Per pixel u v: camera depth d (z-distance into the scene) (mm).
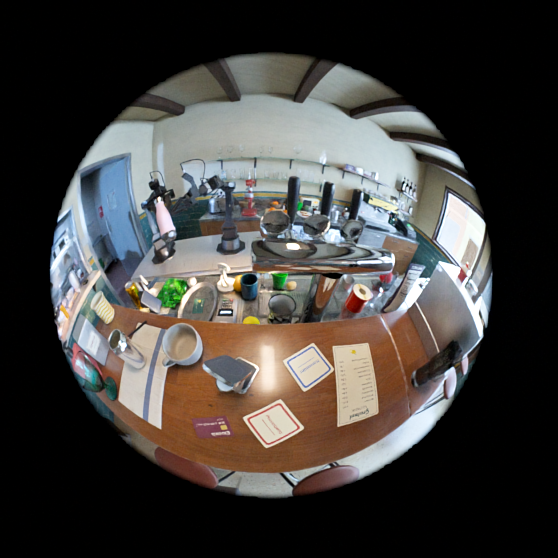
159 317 364
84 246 483
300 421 196
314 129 1207
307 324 393
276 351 331
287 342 351
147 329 319
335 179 1695
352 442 124
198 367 278
